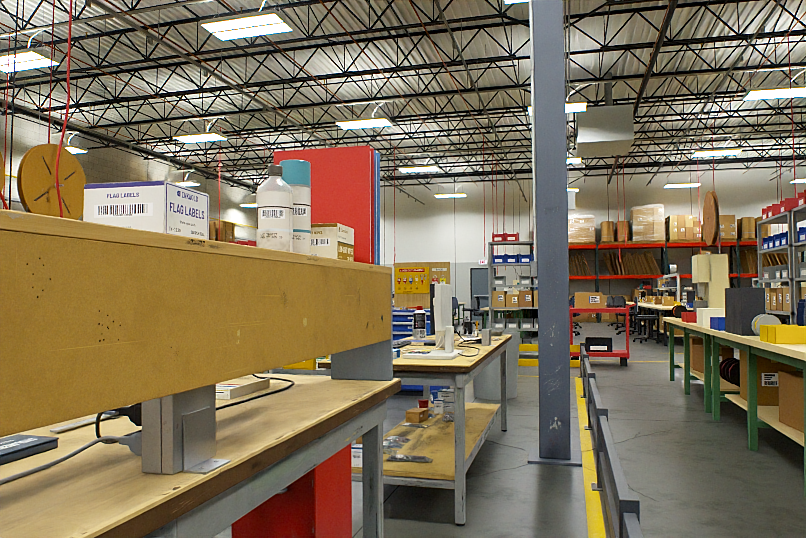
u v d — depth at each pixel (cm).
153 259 69.2
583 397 637.7
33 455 85.6
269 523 195.3
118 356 63.4
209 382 79.7
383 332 155.5
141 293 67.1
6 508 63.8
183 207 79.8
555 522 289.2
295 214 123.3
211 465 80.4
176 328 73.1
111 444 92.6
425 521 292.5
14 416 50.9
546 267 399.5
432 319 387.5
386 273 159.0
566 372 394.0
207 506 82.6
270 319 96.5
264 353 94.4
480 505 314.4
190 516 78.8
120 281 63.9
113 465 81.0
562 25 401.5
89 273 59.6
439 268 703.4
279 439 96.4
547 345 397.7
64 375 56.3
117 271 63.5
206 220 85.8
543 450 396.2
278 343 99.1
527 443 445.2
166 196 75.7
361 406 134.5
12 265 51.0
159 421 77.0
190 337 75.8
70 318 57.2
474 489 340.6
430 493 334.3
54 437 90.2
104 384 61.3
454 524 288.3
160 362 70.1
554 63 402.1
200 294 78.1
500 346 411.3
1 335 49.9
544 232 400.5
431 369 286.9
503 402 485.4
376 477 158.2
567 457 392.1
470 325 486.2
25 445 85.1
